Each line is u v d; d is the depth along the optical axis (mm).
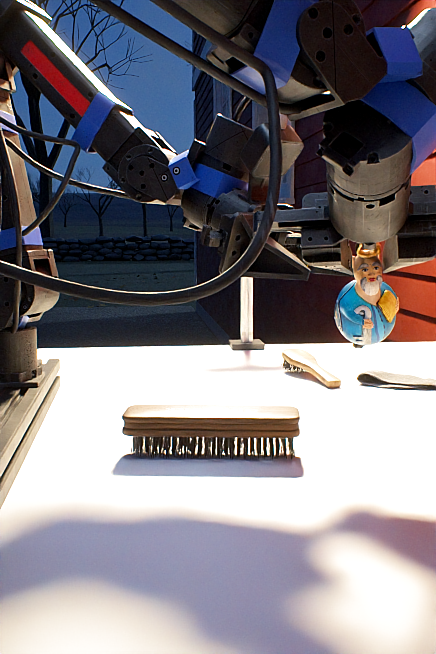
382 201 527
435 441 818
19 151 871
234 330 5980
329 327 3061
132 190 833
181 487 673
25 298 883
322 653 410
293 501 637
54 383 1048
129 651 412
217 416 744
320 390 1079
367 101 485
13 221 865
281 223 604
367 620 444
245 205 778
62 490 666
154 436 747
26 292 882
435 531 574
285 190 4297
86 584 490
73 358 1356
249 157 759
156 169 815
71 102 844
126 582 492
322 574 503
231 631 432
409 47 473
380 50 478
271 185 398
